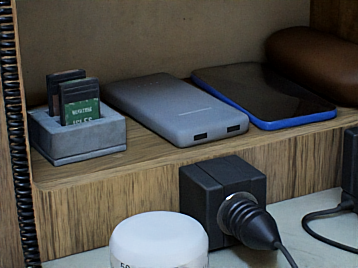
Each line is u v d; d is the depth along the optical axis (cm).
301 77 78.9
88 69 78.6
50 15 75.3
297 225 67.1
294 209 69.6
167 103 72.3
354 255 62.7
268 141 68.5
